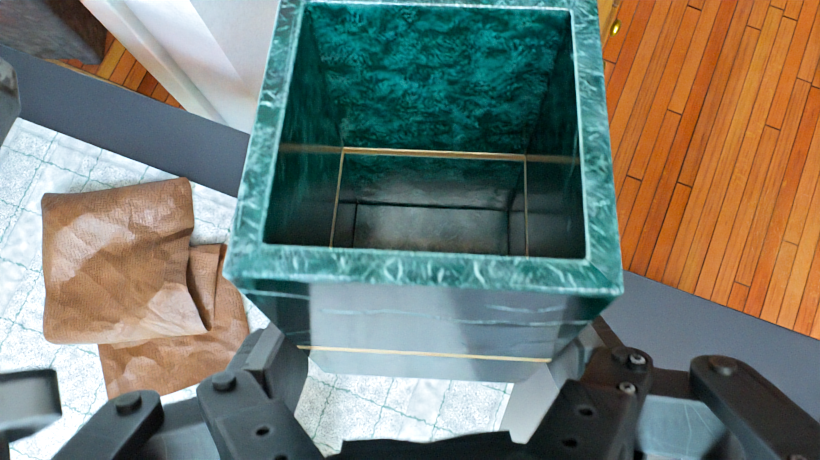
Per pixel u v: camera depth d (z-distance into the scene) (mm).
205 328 479
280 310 116
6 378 70
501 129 161
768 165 1358
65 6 1225
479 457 93
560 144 122
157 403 114
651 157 1361
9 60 538
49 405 73
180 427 114
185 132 525
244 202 101
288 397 142
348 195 190
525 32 125
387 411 474
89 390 476
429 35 128
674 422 113
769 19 1432
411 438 470
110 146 522
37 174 512
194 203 508
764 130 1375
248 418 98
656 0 1442
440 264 96
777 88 1396
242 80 672
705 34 1424
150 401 115
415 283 95
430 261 96
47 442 468
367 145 173
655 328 492
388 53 134
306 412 473
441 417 473
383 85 145
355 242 204
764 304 1294
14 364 480
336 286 99
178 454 114
